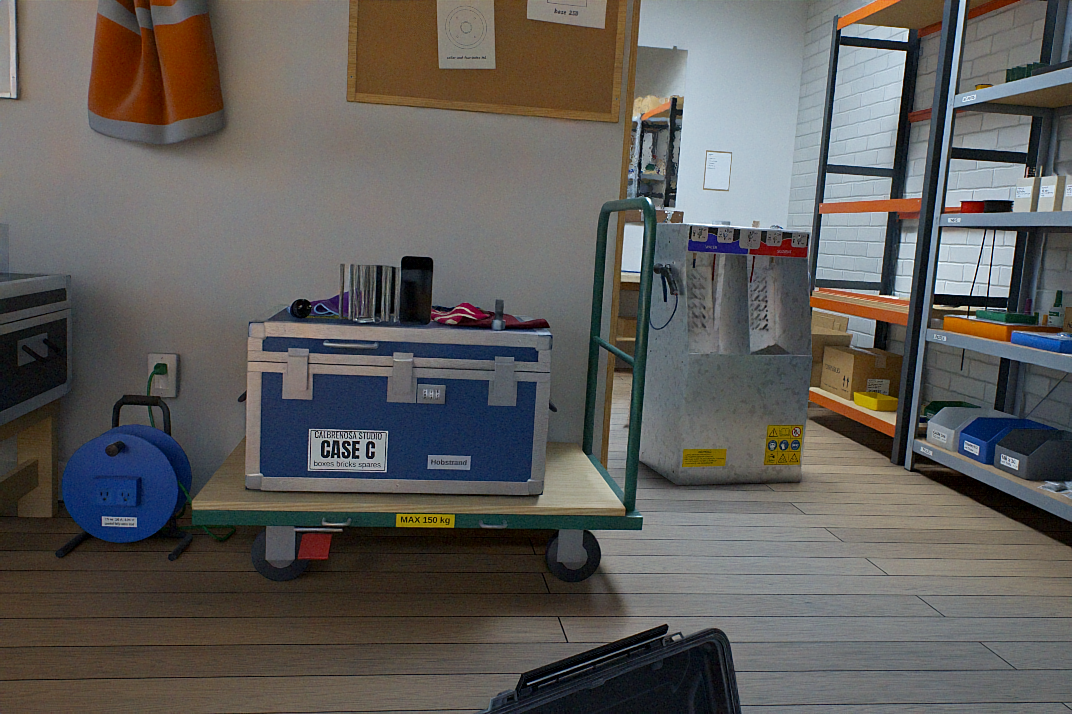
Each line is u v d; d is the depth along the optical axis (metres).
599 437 2.505
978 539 2.461
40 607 1.705
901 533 2.472
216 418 2.357
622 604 1.877
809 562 2.198
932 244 3.102
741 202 5.265
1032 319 2.859
